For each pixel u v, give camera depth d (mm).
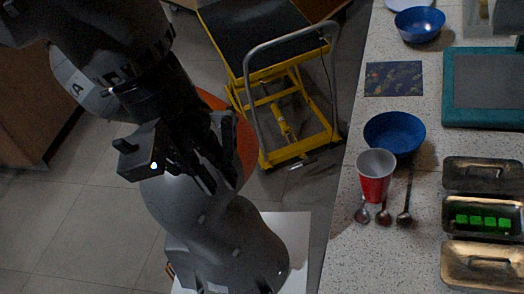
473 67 1316
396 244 1042
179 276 1050
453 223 1027
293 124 2665
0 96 2387
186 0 3521
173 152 515
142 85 434
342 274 1018
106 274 2233
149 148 419
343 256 1045
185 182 720
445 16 1540
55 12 364
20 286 2275
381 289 981
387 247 1041
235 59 2050
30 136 2603
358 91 1382
